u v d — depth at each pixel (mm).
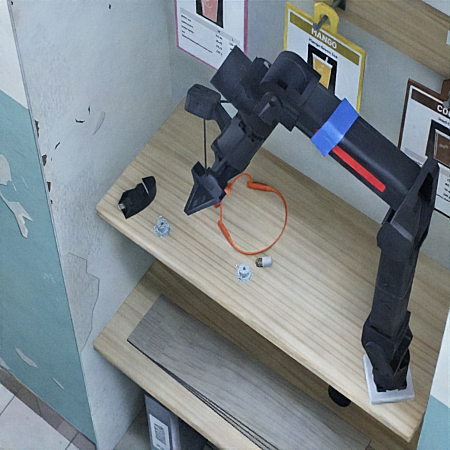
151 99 2221
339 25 1832
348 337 1965
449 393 1545
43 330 2464
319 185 2138
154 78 2196
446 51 1687
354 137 1548
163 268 2543
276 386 2357
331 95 1565
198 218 2102
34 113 1874
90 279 2316
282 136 2125
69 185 2077
